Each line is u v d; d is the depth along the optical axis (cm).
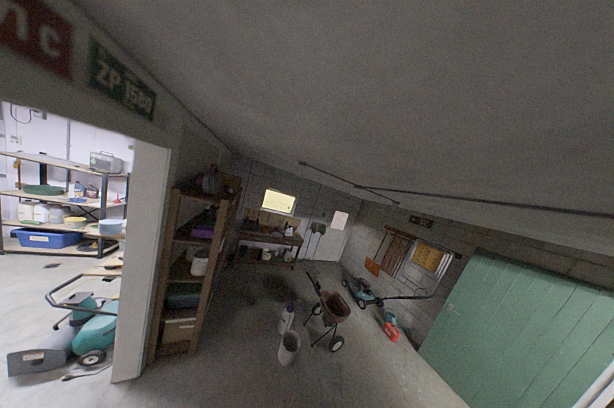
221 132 128.7
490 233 191.4
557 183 45.1
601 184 39.3
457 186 75.3
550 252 152.0
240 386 128.4
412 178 85.8
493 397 157.4
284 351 150.1
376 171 95.2
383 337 228.1
